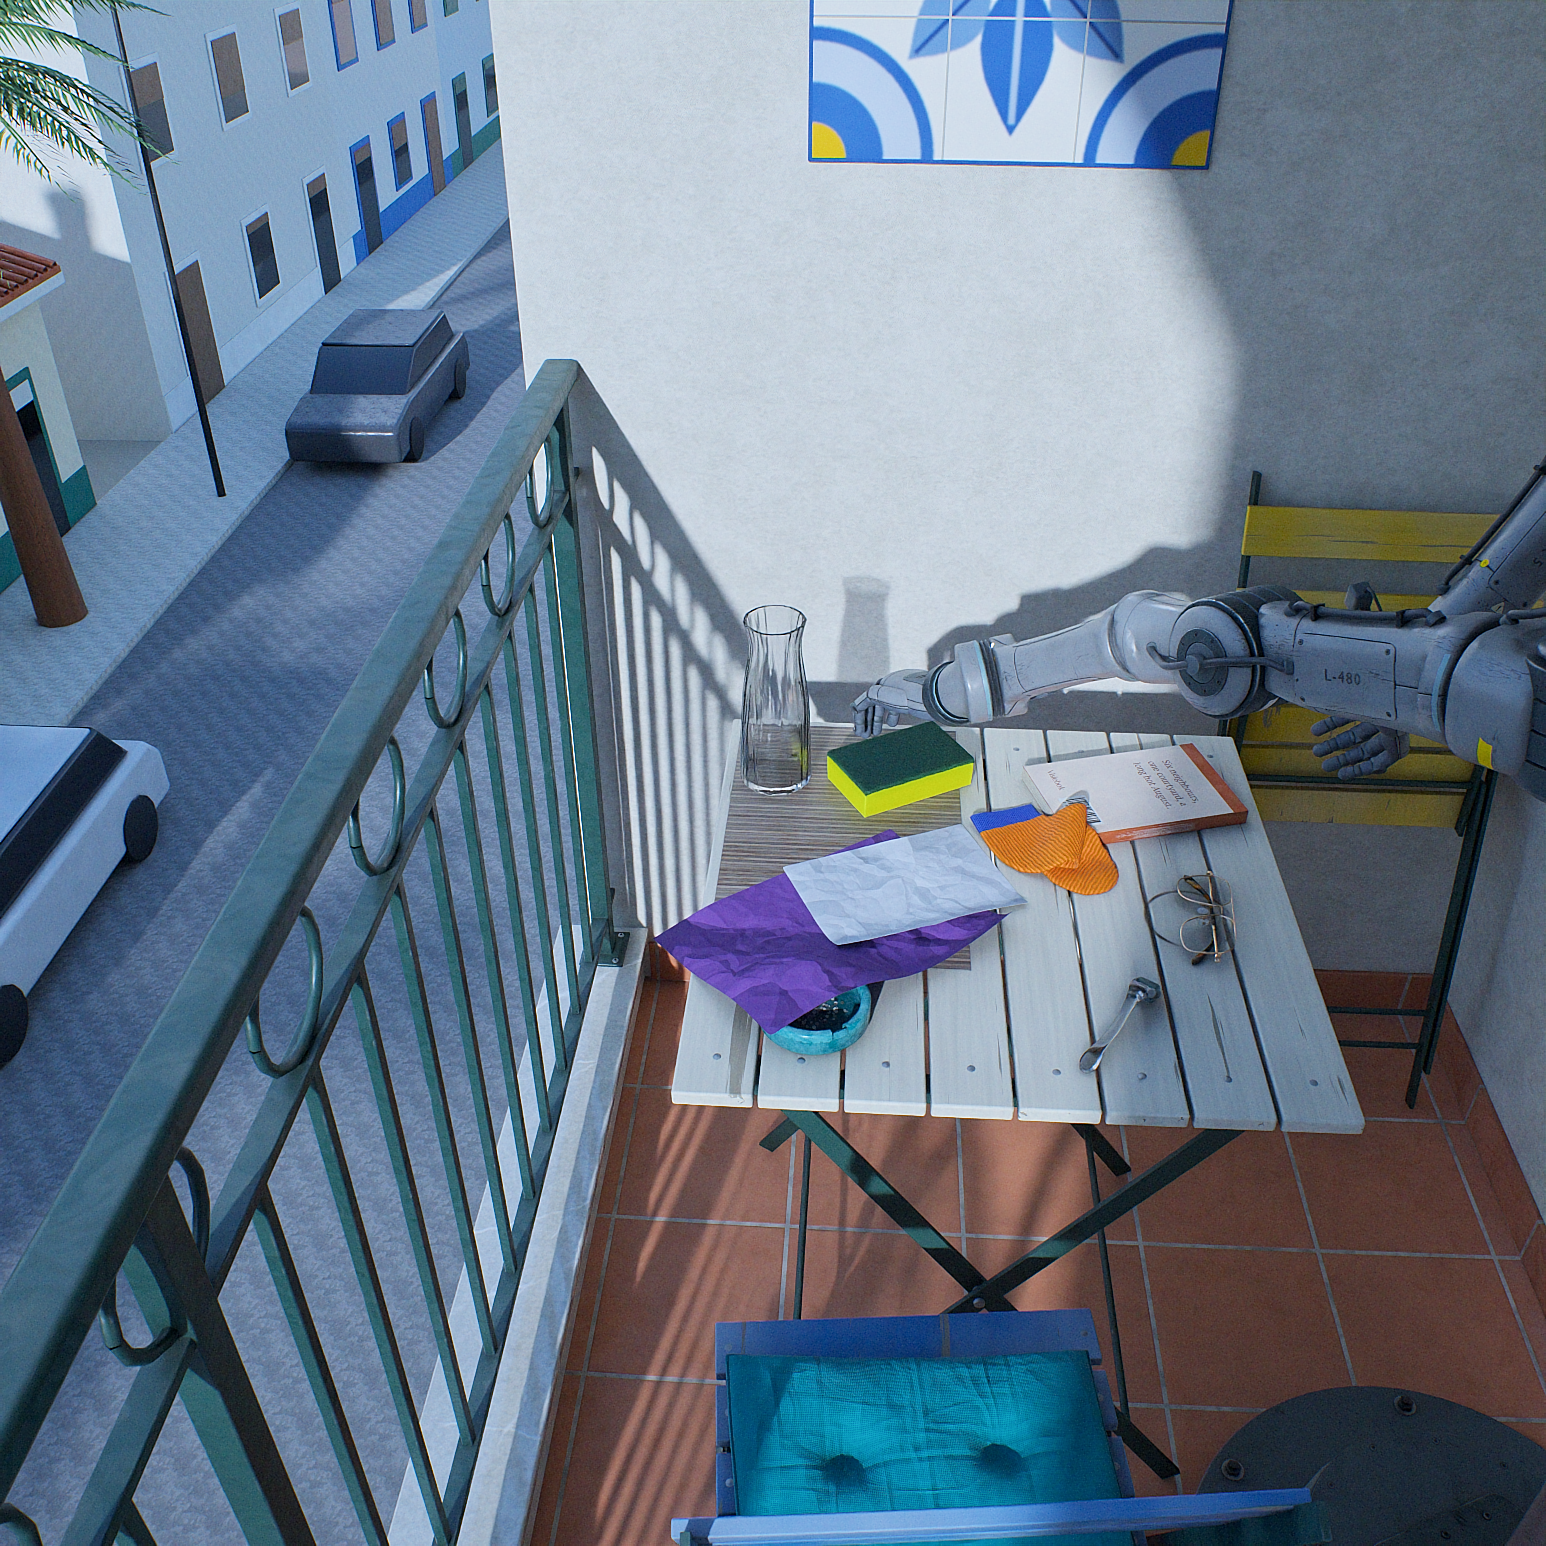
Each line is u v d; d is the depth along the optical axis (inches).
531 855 68.87
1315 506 72.40
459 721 54.02
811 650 79.33
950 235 66.01
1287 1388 69.74
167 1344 31.92
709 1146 82.62
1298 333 67.44
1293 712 75.54
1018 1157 81.87
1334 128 62.11
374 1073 46.57
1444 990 81.20
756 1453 46.70
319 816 39.40
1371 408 69.26
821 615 78.02
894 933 55.37
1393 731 50.77
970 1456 46.32
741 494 74.24
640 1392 69.84
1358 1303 73.66
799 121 63.58
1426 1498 59.45
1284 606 40.71
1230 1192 79.69
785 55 62.04
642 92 63.31
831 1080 49.23
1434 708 35.18
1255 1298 74.01
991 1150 82.31
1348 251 65.09
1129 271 66.37
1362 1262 75.74
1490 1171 79.90
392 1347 48.33
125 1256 28.63
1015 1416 47.57
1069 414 70.56
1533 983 76.59
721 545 76.00
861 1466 46.66
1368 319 66.80
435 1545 56.17
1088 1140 77.94
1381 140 62.24
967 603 76.99
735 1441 47.47
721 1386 50.66
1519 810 79.12
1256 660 40.05
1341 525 71.06
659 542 76.15
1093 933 55.43
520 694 63.89
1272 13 59.68
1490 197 63.24
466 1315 68.52
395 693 44.86
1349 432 70.04
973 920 55.95
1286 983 53.06
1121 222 65.12
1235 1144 82.52
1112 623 46.10
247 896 36.57
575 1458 67.00
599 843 84.38
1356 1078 86.64
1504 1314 72.94
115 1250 28.14
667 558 76.66
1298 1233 77.35
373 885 46.04
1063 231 65.54
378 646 47.11
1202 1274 75.27
